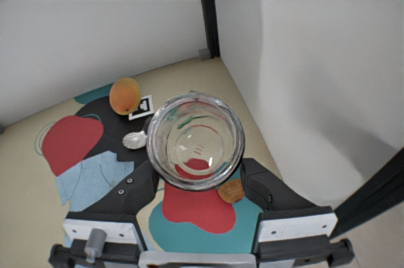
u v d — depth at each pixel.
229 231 0.443
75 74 0.643
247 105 0.592
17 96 0.622
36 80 0.607
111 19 0.547
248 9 0.378
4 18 0.436
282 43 0.309
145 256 0.100
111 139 0.596
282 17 0.281
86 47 0.587
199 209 0.474
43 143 0.624
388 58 0.143
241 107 0.598
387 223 1.105
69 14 0.495
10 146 0.640
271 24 0.319
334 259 0.110
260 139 0.543
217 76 0.668
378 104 0.170
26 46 0.513
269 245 0.117
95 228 0.115
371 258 1.027
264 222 0.115
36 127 0.664
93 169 0.547
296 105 0.332
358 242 1.087
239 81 0.595
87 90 0.705
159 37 0.635
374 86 0.168
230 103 0.609
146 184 0.165
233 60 0.585
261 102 0.481
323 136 0.281
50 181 0.551
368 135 0.194
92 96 0.696
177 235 0.451
